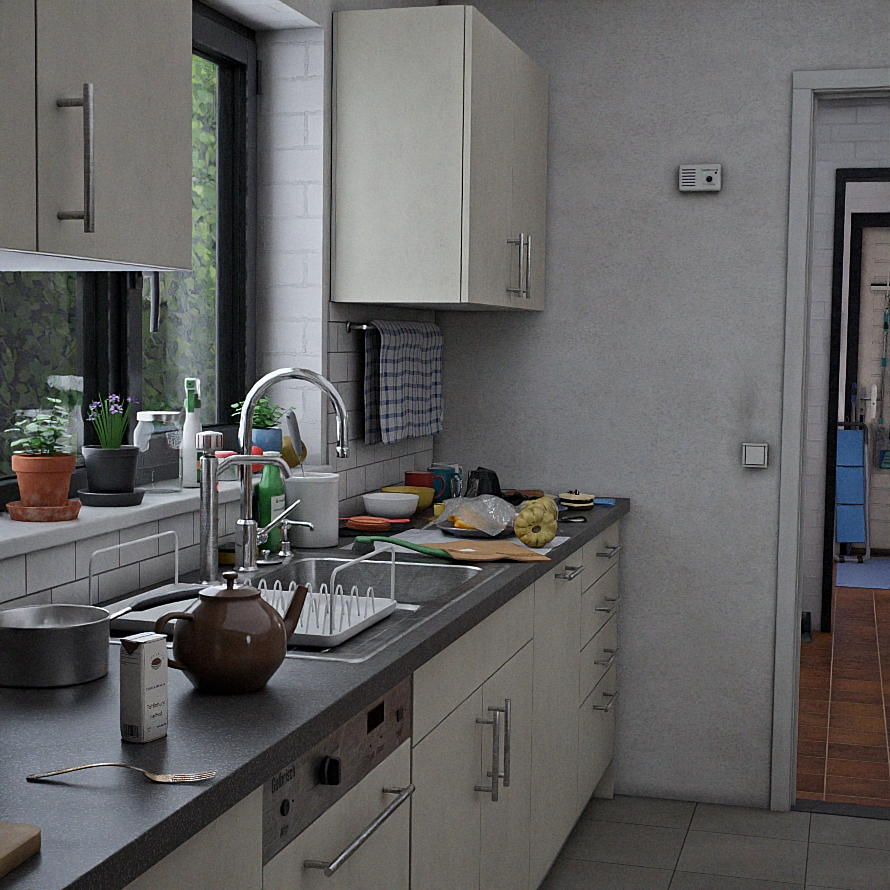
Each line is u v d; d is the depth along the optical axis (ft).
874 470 31.059
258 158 11.532
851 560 29.891
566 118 14.101
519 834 10.083
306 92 11.386
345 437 9.029
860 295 30.893
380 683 6.586
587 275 14.150
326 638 7.039
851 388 30.886
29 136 5.248
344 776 6.467
